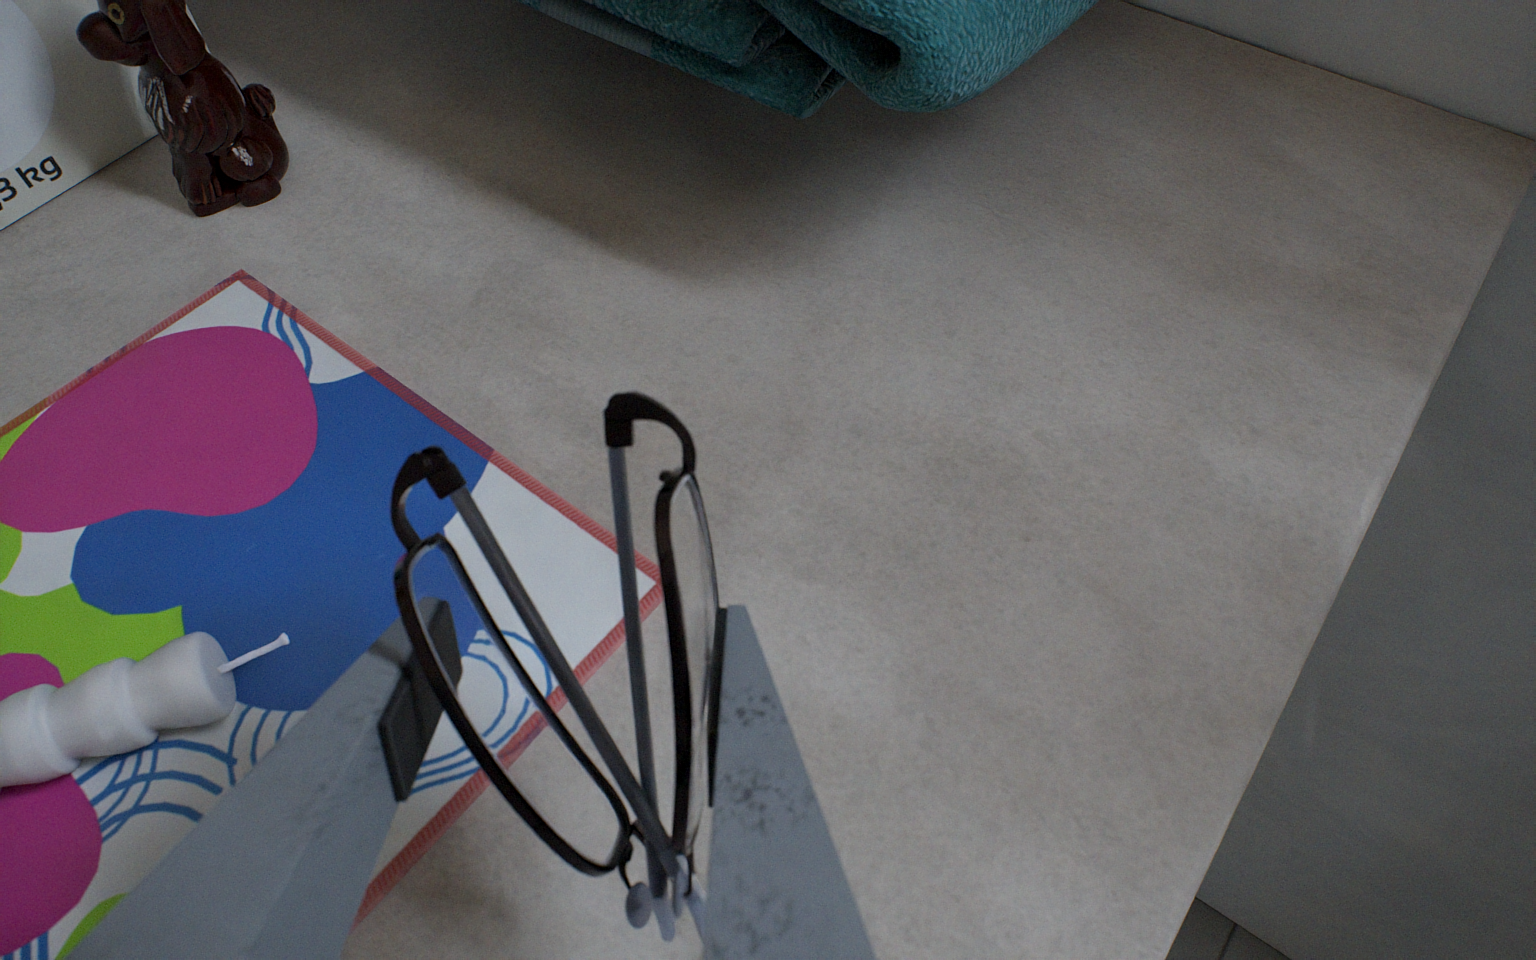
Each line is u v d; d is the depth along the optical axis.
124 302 0.369
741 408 0.335
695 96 0.435
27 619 0.291
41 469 0.321
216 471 0.320
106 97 0.400
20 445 0.327
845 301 0.363
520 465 0.323
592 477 0.320
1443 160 0.403
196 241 0.387
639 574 0.296
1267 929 1.040
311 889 0.135
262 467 0.321
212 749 0.267
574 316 0.361
